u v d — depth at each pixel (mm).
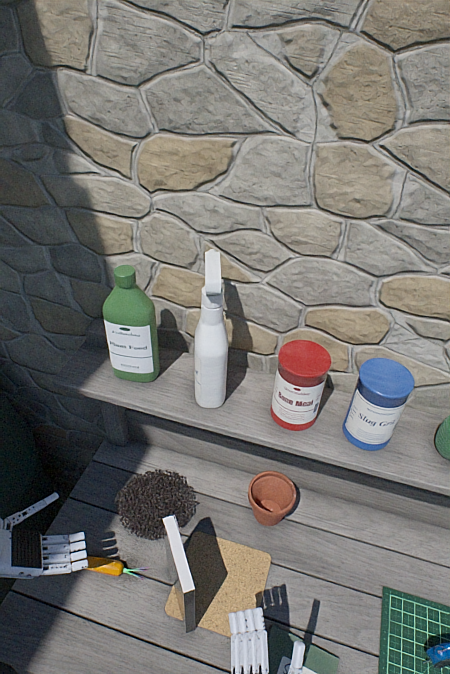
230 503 1146
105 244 923
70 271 997
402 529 1116
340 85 632
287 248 814
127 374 932
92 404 1291
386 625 954
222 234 833
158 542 1062
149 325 854
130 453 1237
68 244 951
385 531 1110
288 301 884
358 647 925
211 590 987
